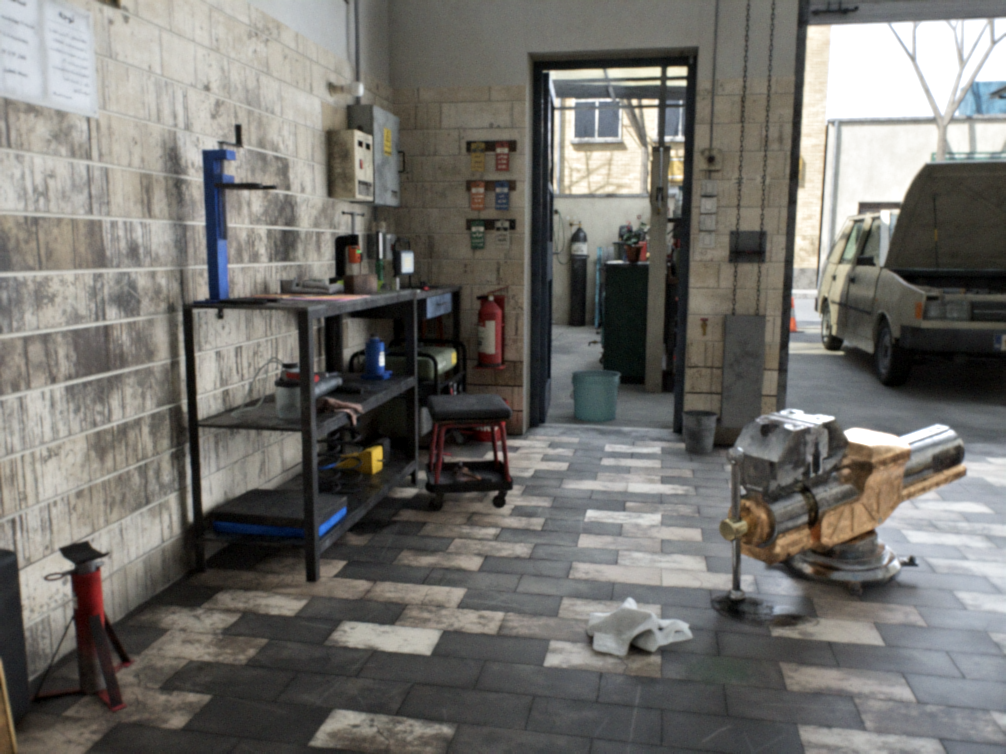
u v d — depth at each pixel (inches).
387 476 134.42
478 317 179.00
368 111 153.66
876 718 74.29
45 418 80.63
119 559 92.60
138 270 94.21
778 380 178.36
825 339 348.61
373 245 166.85
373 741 70.33
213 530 108.37
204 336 108.39
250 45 117.73
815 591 101.82
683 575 106.53
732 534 94.52
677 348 185.73
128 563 94.23
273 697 77.08
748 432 98.71
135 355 94.20
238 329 117.11
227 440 115.14
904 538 120.76
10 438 76.33
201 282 107.24
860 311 283.61
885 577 102.34
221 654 85.12
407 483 147.14
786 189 167.75
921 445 113.27
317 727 72.32
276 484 130.59
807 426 95.83
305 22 137.10
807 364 303.25
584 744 70.10
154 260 97.12
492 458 164.99
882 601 99.05
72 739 70.32
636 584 103.57
